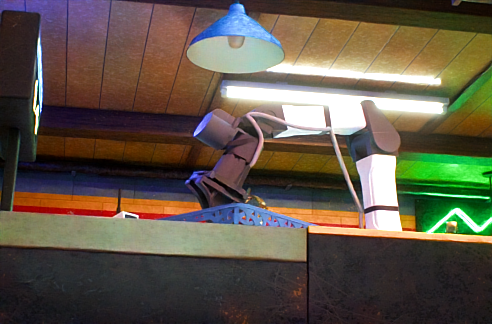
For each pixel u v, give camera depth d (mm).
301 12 4376
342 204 7166
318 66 5289
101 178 6941
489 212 7317
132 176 6913
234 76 5441
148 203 6933
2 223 1247
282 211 7073
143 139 6055
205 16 4742
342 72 5360
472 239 1344
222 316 1252
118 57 5223
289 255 1294
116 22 4821
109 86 5612
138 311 1237
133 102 5844
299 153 6695
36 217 1257
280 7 4334
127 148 6660
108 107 5930
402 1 4332
